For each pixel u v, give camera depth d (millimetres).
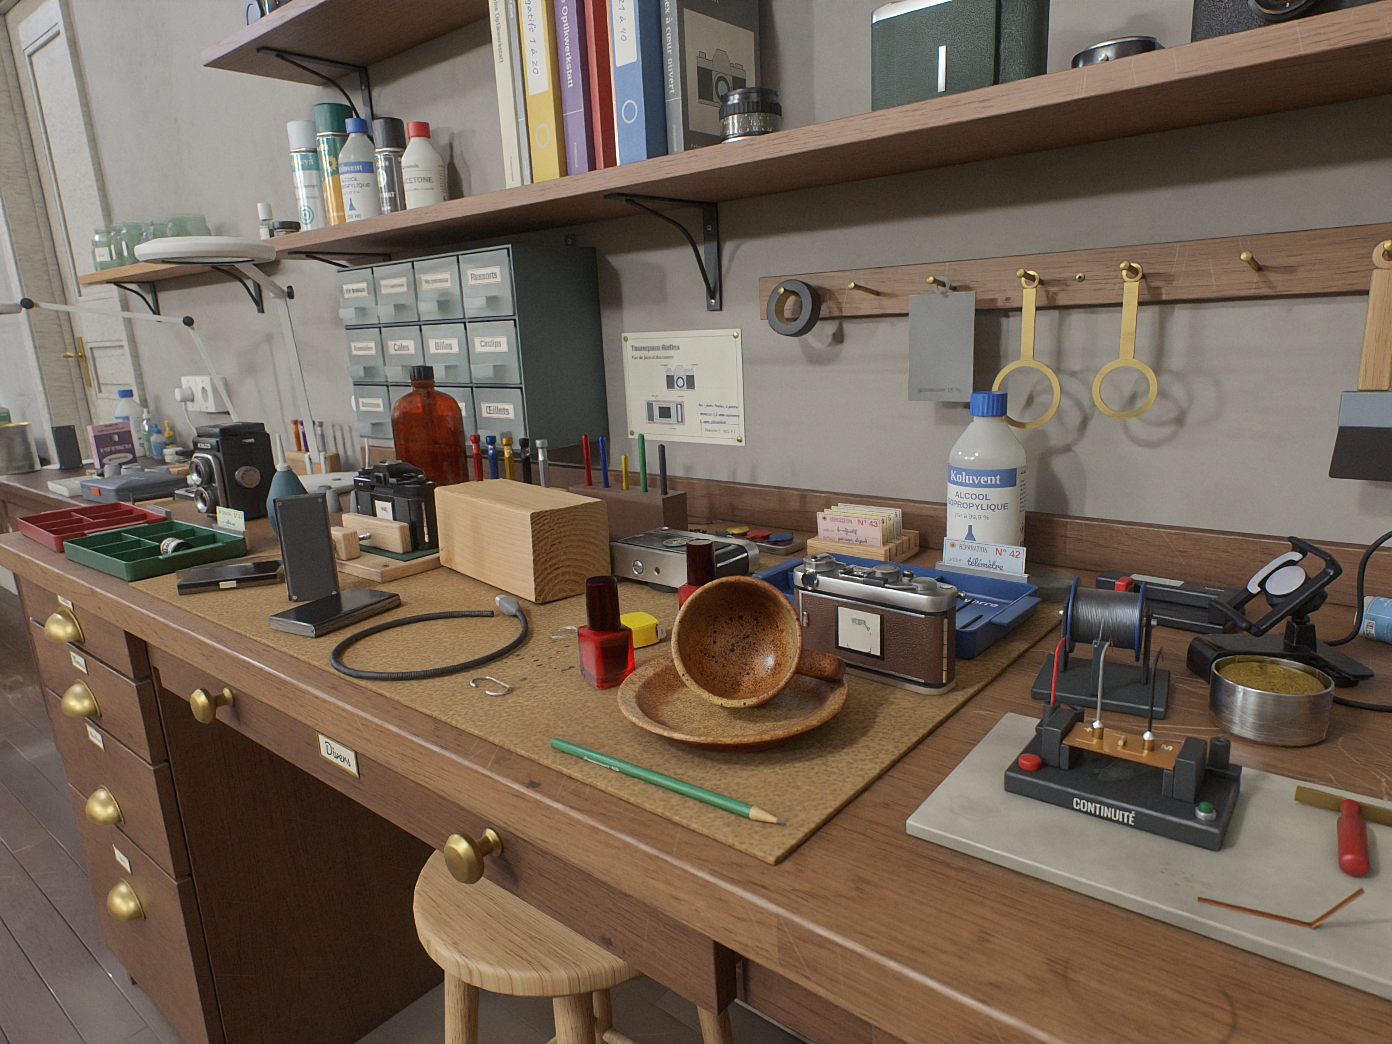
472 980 750
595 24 945
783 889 411
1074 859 410
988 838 429
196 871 1128
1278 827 427
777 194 1029
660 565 840
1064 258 827
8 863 1855
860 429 1023
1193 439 803
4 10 2797
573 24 946
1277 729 513
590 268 1230
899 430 991
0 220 2913
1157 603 737
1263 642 611
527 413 1174
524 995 736
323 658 725
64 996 1467
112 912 1253
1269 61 555
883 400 996
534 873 569
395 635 771
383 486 1036
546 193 992
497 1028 1349
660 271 1168
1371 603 656
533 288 1159
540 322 1174
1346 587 734
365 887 1318
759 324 1083
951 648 598
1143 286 790
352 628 795
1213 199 756
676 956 492
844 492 1054
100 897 1407
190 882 1126
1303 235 709
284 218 1768
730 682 592
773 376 1086
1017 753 508
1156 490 832
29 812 2054
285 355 1886
